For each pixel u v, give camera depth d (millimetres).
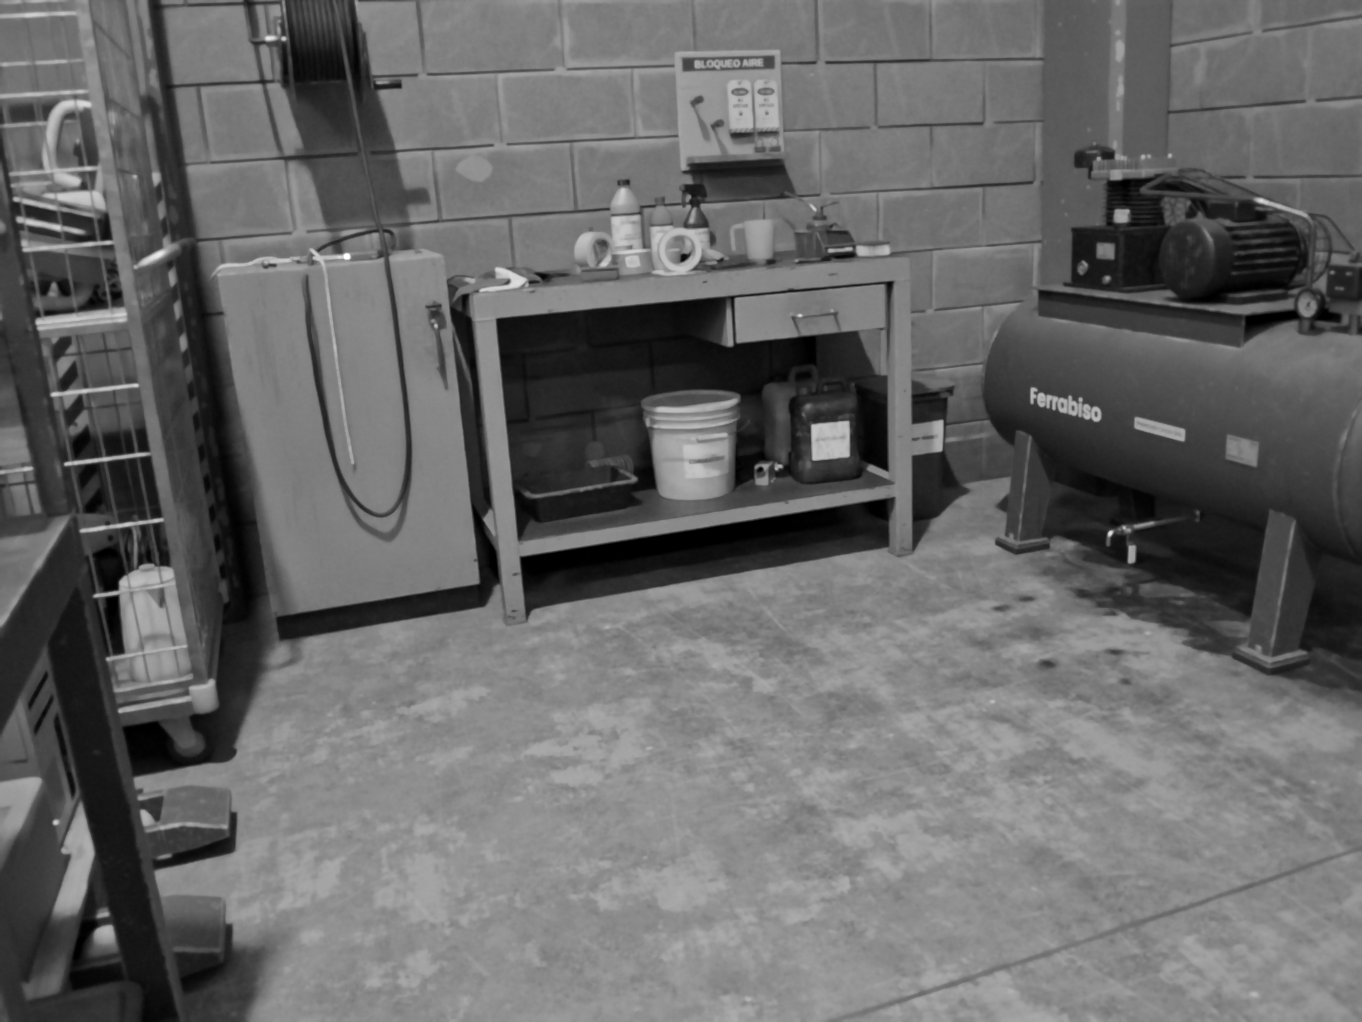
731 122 3444
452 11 3144
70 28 2673
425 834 2054
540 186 3341
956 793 2084
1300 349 2423
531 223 3360
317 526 2919
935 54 3648
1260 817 1939
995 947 1664
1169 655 2594
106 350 2676
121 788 1272
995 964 1628
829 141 3605
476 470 3409
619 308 3508
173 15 2921
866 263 3106
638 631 2927
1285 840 1868
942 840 1941
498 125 3260
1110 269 2996
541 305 2842
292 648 2945
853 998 1580
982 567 3233
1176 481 2726
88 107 2330
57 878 1677
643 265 3035
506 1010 1596
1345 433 2221
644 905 1816
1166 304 2731
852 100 3595
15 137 2690
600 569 3410
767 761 2242
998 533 3517
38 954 1529
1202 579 3038
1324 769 2073
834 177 3639
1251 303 2639
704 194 3405
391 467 2945
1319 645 2591
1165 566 3151
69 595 1139
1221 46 3299
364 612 3063
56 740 1854
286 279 2752
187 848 1979
